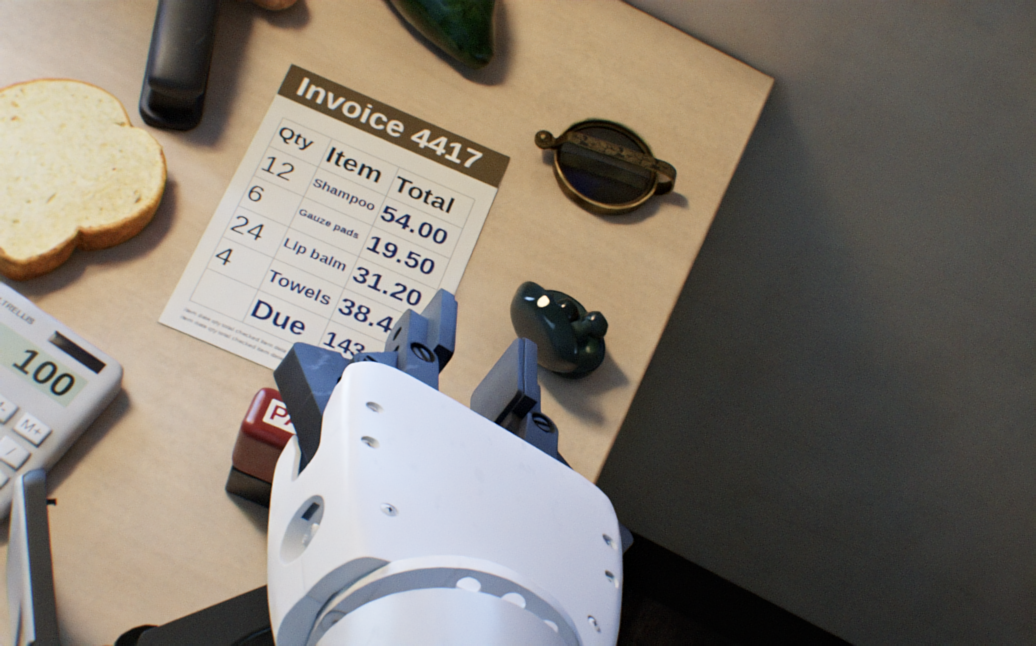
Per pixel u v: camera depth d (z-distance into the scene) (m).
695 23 1.294
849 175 1.348
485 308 1.141
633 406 1.669
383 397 0.548
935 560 1.669
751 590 1.827
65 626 0.975
